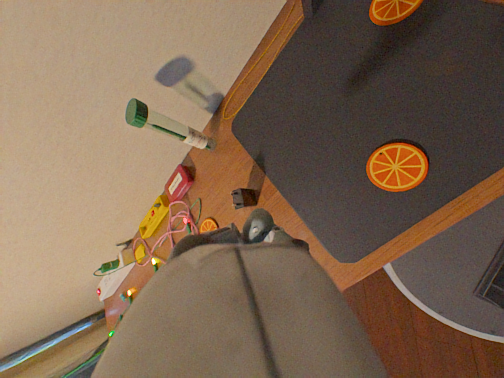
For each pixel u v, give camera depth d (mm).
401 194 189
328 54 245
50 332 662
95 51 201
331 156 232
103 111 249
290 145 266
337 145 229
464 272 509
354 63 225
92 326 759
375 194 202
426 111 183
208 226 349
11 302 414
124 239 517
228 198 331
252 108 312
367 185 207
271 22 309
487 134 159
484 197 159
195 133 305
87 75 212
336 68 237
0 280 349
